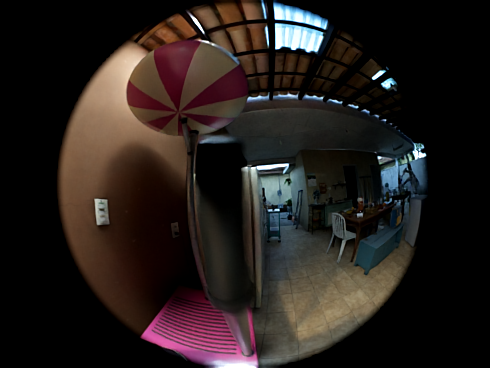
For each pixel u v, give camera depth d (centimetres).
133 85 11.5
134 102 18.5
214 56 14.5
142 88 14.8
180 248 66.9
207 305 32.3
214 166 6.8
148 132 46.5
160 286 34.1
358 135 162.4
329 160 286.2
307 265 123.7
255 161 421.5
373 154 221.7
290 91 122.4
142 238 38.3
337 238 174.3
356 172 255.8
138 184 42.2
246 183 73.3
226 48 40.3
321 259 125.4
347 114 102.9
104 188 20.2
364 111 89.0
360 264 55.3
